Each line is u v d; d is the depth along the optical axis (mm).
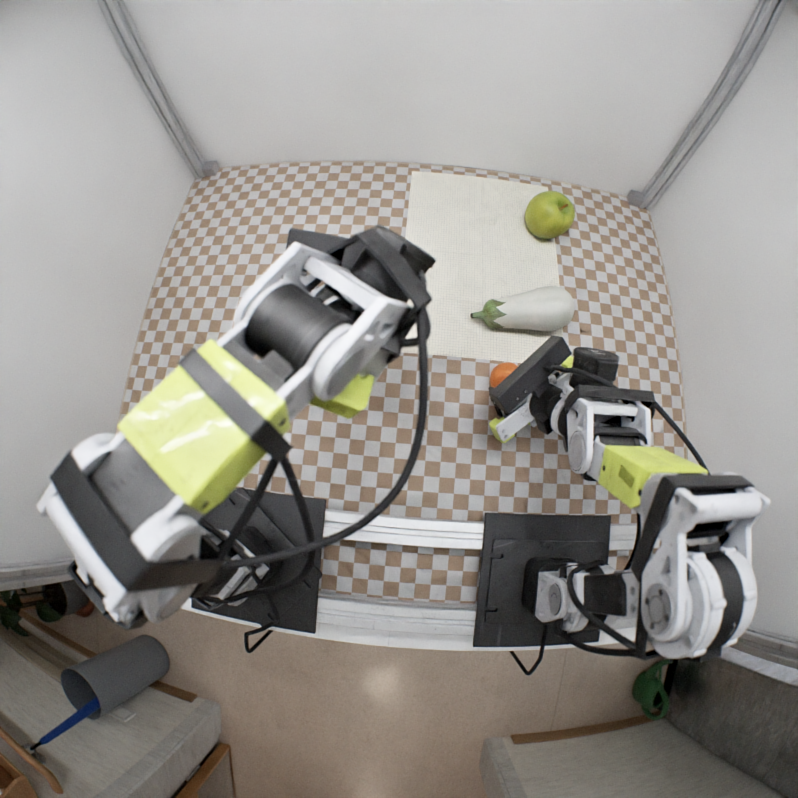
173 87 512
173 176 667
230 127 638
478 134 646
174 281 683
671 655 191
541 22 385
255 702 1181
